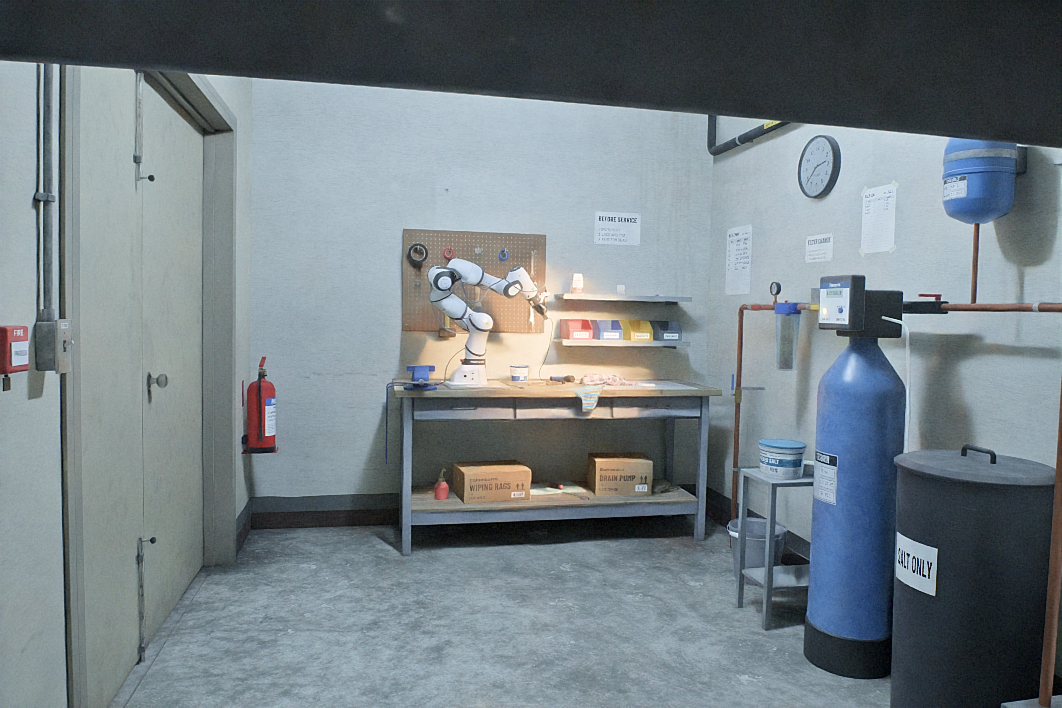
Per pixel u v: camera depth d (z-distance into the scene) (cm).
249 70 10.2
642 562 371.8
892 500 252.8
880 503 251.3
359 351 418.7
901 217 290.3
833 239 334.6
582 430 449.1
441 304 375.8
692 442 464.8
